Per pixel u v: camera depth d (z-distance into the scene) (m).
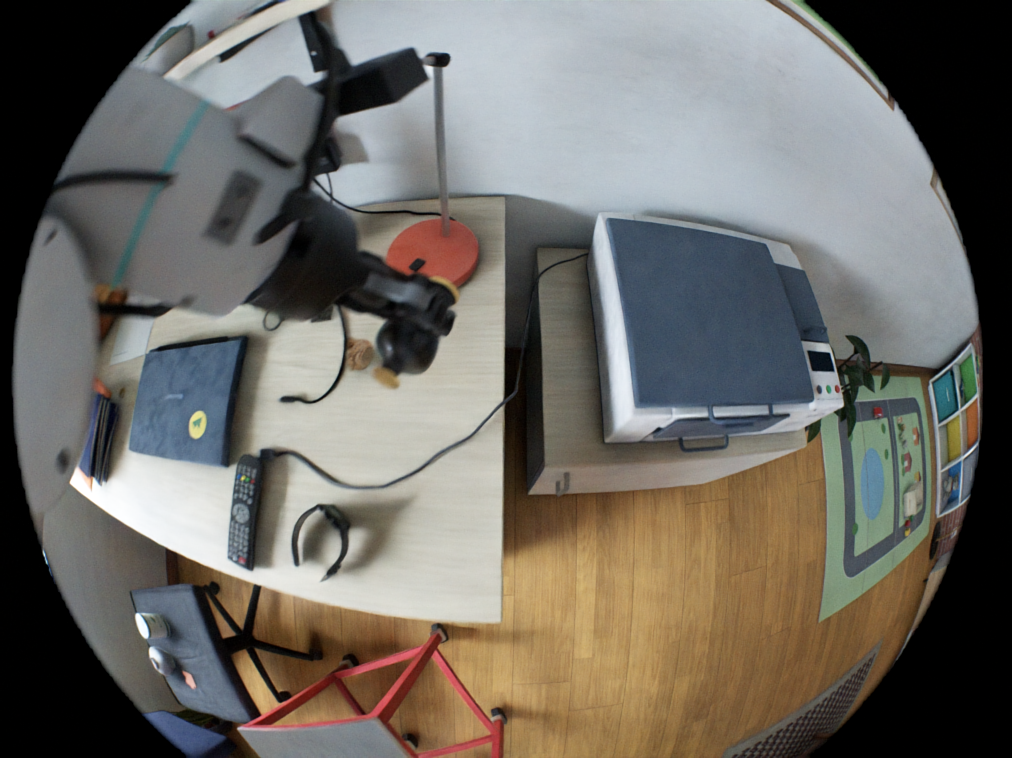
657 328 0.521
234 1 0.168
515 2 0.303
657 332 0.518
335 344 0.562
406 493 0.484
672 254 0.569
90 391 0.064
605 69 0.405
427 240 0.600
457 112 0.501
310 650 0.955
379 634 1.032
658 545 1.124
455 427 0.514
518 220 0.751
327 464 0.498
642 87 0.425
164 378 0.524
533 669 0.986
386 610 0.427
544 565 1.120
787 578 1.020
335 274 0.191
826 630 0.876
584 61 0.396
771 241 0.619
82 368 0.059
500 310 0.575
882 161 0.323
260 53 0.308
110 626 0.450
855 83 0.192
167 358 0.540
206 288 0.127
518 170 0.623
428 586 0.440
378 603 0.430
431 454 0.502
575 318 0.738
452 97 0.471
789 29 0.190
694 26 0.284
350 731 0.366
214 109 0.092
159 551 0.970
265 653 0.964
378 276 0.217
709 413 0.481
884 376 0.620
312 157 0.124
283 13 0.136
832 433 1.208
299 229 0.161
